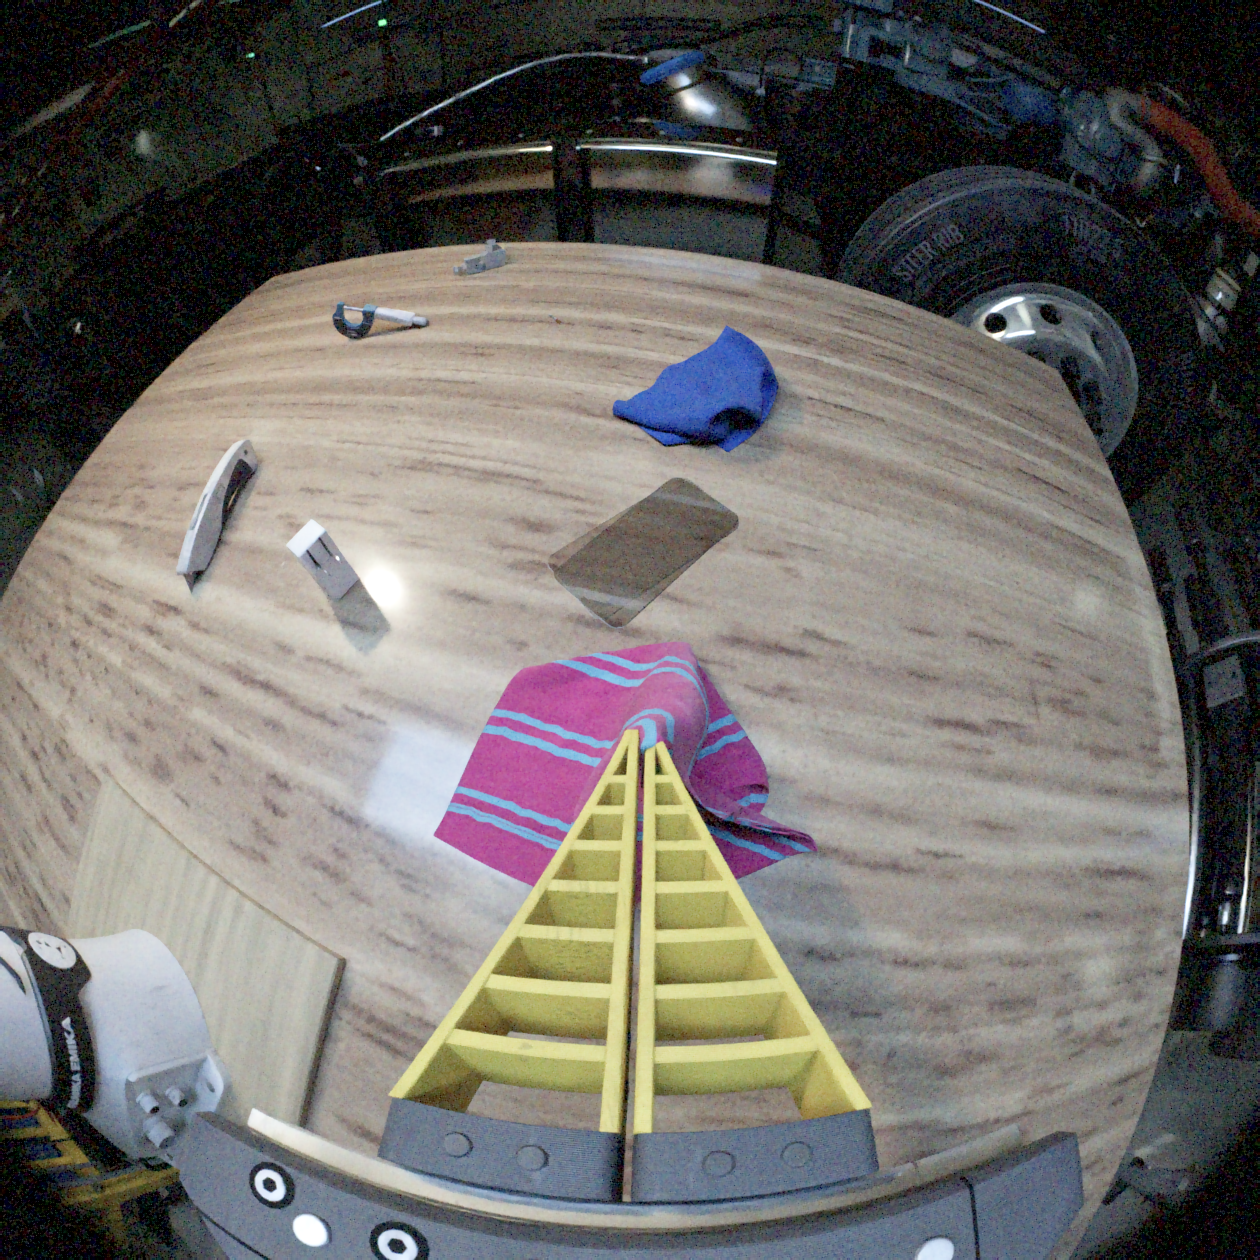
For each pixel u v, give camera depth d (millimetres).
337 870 273
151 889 238
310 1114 186
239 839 276
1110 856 254
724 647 345
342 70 3305
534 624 355
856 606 360
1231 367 686
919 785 297
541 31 3092
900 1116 189
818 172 1125
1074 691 322
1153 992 186
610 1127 51
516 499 409
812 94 785
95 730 306
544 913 100
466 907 267
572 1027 83
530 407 467
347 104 3942
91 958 145
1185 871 231
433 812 294
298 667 340
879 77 651
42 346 1113
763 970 82
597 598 363
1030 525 406
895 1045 217
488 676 337
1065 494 433
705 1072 65
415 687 333
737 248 866
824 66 803
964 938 245
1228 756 383
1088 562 387
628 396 473
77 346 1420
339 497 420
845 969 245
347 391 505
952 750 307
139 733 308
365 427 467
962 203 551
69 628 361
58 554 423
